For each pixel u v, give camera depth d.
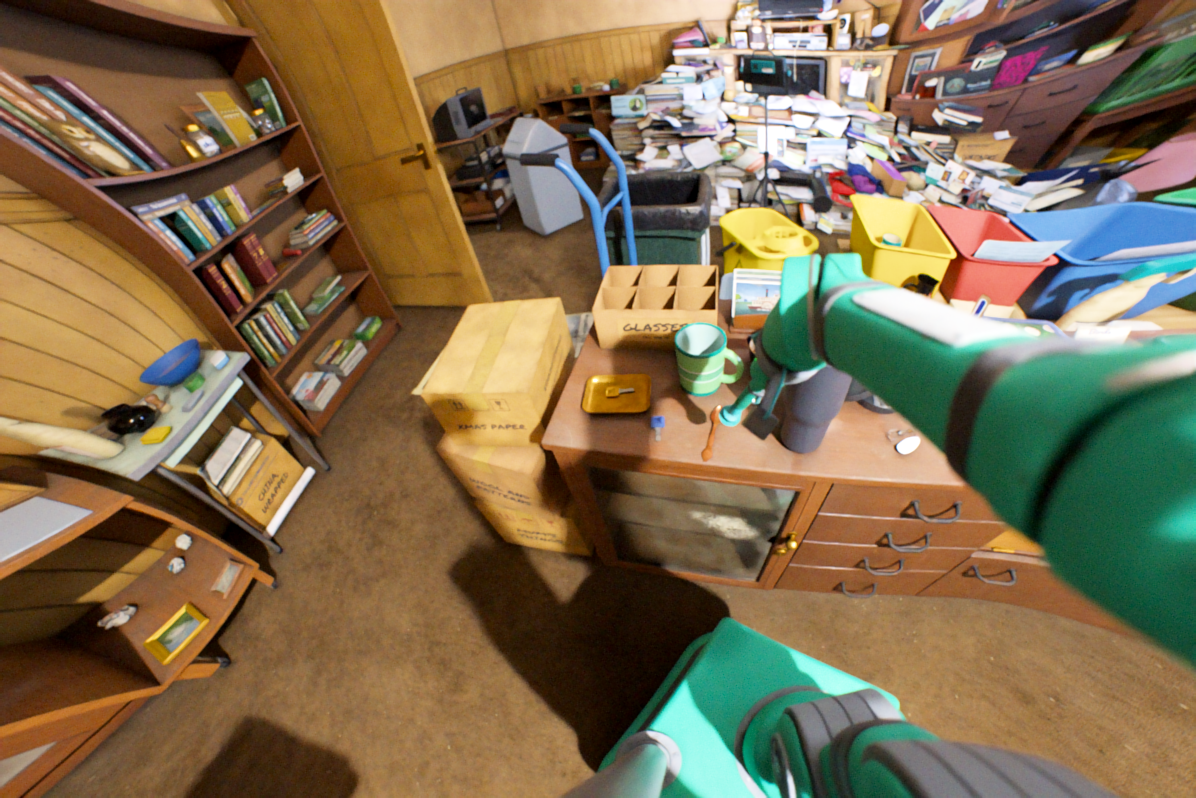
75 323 1.170
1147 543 0.076
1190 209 0.958
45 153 1.061
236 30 1.277
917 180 2.385
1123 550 0.078
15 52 1.122
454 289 2.498
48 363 1.140
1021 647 0.888
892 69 2.602
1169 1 2.268
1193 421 0.073
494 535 1.498
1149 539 0.075
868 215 1.342
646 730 0.478
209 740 1.056
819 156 2.633
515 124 2.736
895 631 0.996
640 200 1.667
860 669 0.952
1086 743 0.792
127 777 1.054
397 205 2.138
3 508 0.949
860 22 2.454
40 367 1.132
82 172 1.099
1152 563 0.076
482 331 1.068
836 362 0.255
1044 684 0.843
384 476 1.769
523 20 3.298
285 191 1.643
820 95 2.887
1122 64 2.300
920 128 2.633
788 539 0.823
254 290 1.659
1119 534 0.078
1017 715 0.815
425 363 2.276
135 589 1.277
